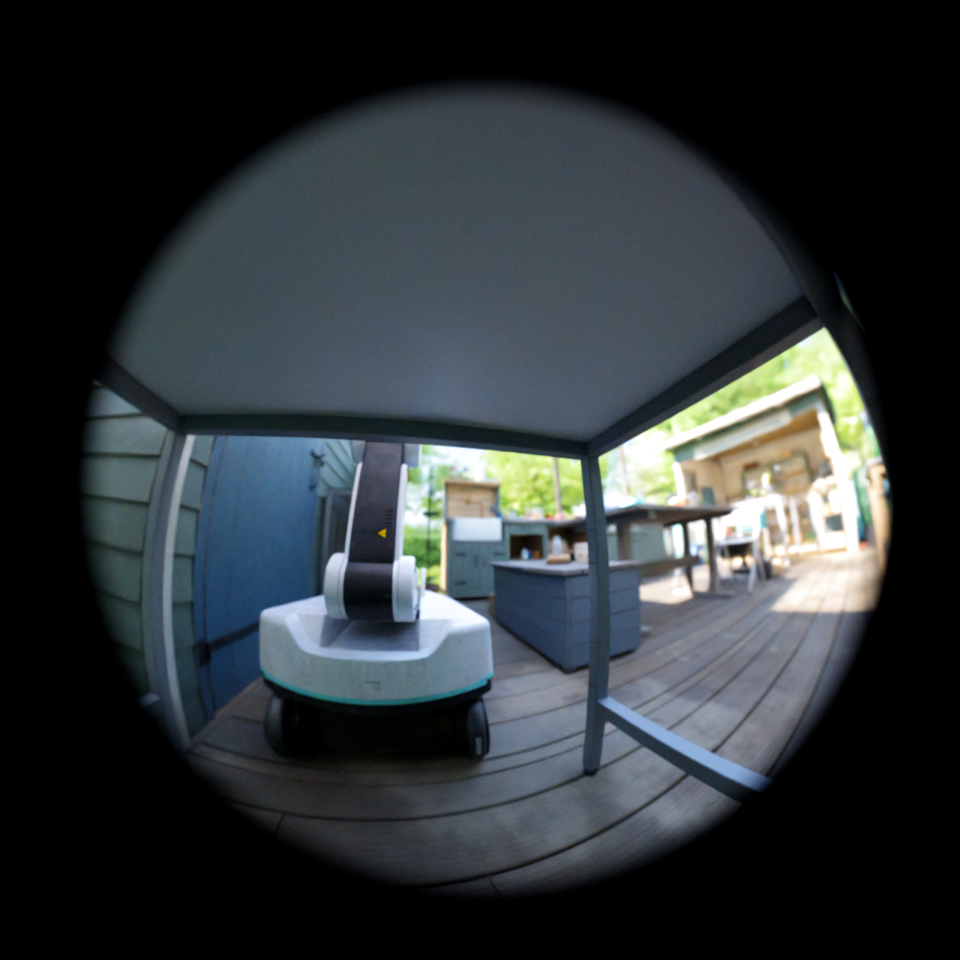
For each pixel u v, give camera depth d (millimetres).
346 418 401
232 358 222
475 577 2641
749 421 2985
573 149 79
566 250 154
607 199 108
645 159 74
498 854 187
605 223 126
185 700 275
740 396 7601
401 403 378
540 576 1182
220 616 489
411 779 360
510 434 479
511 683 852
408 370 304
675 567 1681
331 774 324
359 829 207
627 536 1422
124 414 309
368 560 528
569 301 204
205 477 471
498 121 66
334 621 537
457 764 424
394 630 657
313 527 1321
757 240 93
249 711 433
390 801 288
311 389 317
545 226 136
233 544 596
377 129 64
